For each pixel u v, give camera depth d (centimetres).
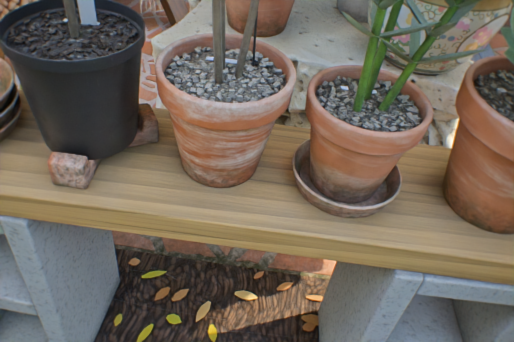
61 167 47.6
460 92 46.6
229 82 45.8
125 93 46.5
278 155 56.8
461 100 45.8
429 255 48.3
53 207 48.9
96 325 80.9
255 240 49.3
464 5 37.0
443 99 70.0
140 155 54.4
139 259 94.8
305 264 98.0
